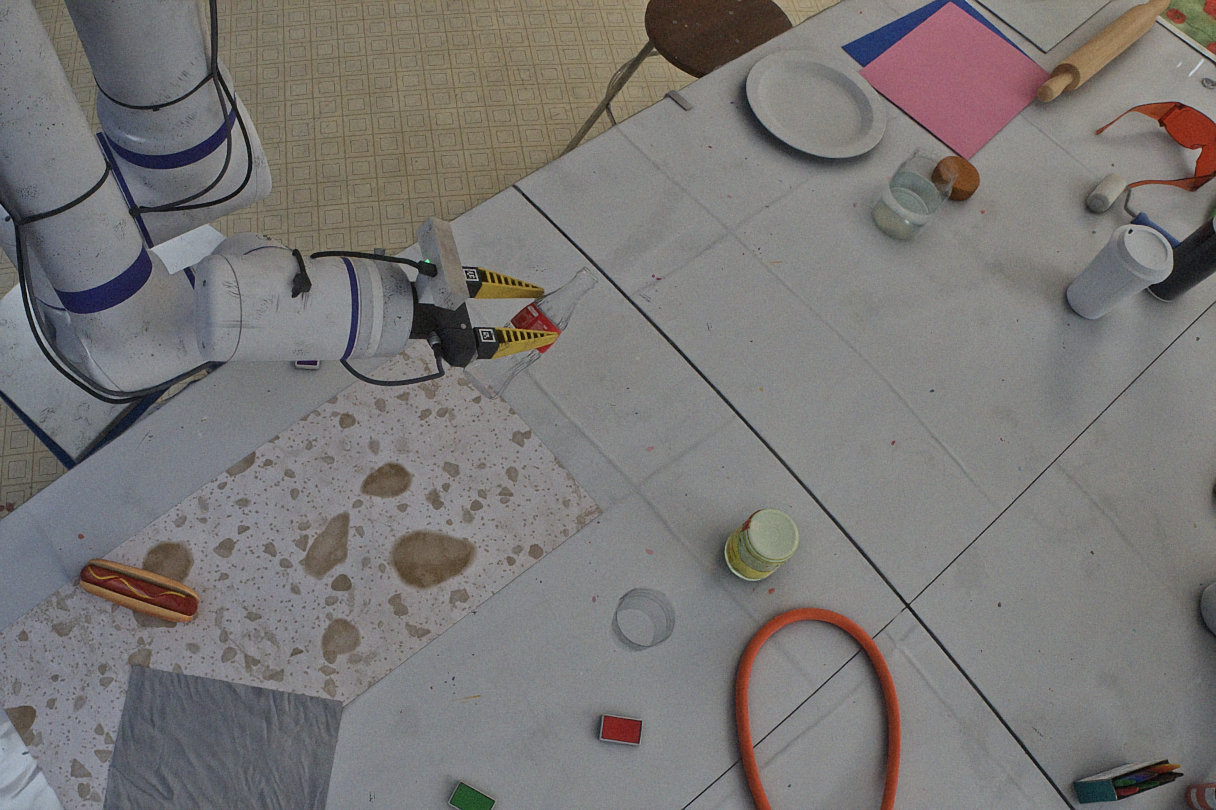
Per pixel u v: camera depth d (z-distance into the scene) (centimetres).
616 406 109.5
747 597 102.7
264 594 102.9
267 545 104.5
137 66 80.0
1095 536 104.8
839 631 101.5
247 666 100.5
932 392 110.4
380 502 105.9
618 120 212.3
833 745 97.7
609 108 186.0
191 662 100.7
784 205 118.6
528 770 97.4
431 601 102.6
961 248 117.1
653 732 98.4
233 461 107.6
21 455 187.0
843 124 122.8
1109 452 108.2
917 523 105.2
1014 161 122.0
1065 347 112.7
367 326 81.8
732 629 101.6
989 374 111.3
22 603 102.8
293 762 97.5
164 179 97.1
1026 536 104.7
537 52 219.0
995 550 104.2
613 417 109.1
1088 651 100.5
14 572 103.8
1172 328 113.9
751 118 123.2
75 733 98.4
